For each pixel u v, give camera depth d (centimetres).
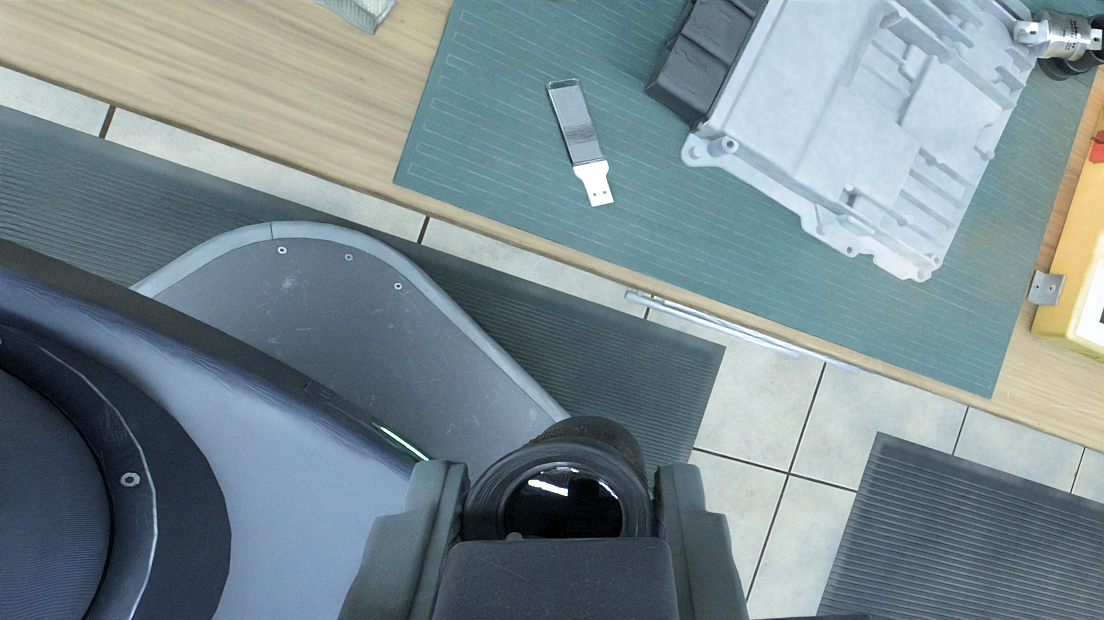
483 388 105.1
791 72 52.7
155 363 34.1
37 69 41.0
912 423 163.7
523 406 107.4
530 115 49.9
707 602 18.9
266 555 36.5
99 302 33.6
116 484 30.9
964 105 60.9
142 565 30.8
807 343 60.2
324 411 37.4
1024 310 68.8
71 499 28.8
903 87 60.0
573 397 133.7
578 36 50.7
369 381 99.5
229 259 92.4
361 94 46.4
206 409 35.0
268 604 36.7
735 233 56.5
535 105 50.0
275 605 36.9
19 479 27.1
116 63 42.1
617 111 52.1
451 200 48.6
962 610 174.4
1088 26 59.8
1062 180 69.0
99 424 30.9
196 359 34.7
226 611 36.1
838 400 155.6
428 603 17.3
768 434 150.0
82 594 29.5
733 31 50.8
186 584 33.2
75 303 33.0
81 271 37.7
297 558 37.0
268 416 35.9
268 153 45.0
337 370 97.9
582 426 24.9
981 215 65.4
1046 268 69.3
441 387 102.9
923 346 64.4
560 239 51.5
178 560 32.4
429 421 102.8
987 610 177.7
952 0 58.2
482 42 48.4
